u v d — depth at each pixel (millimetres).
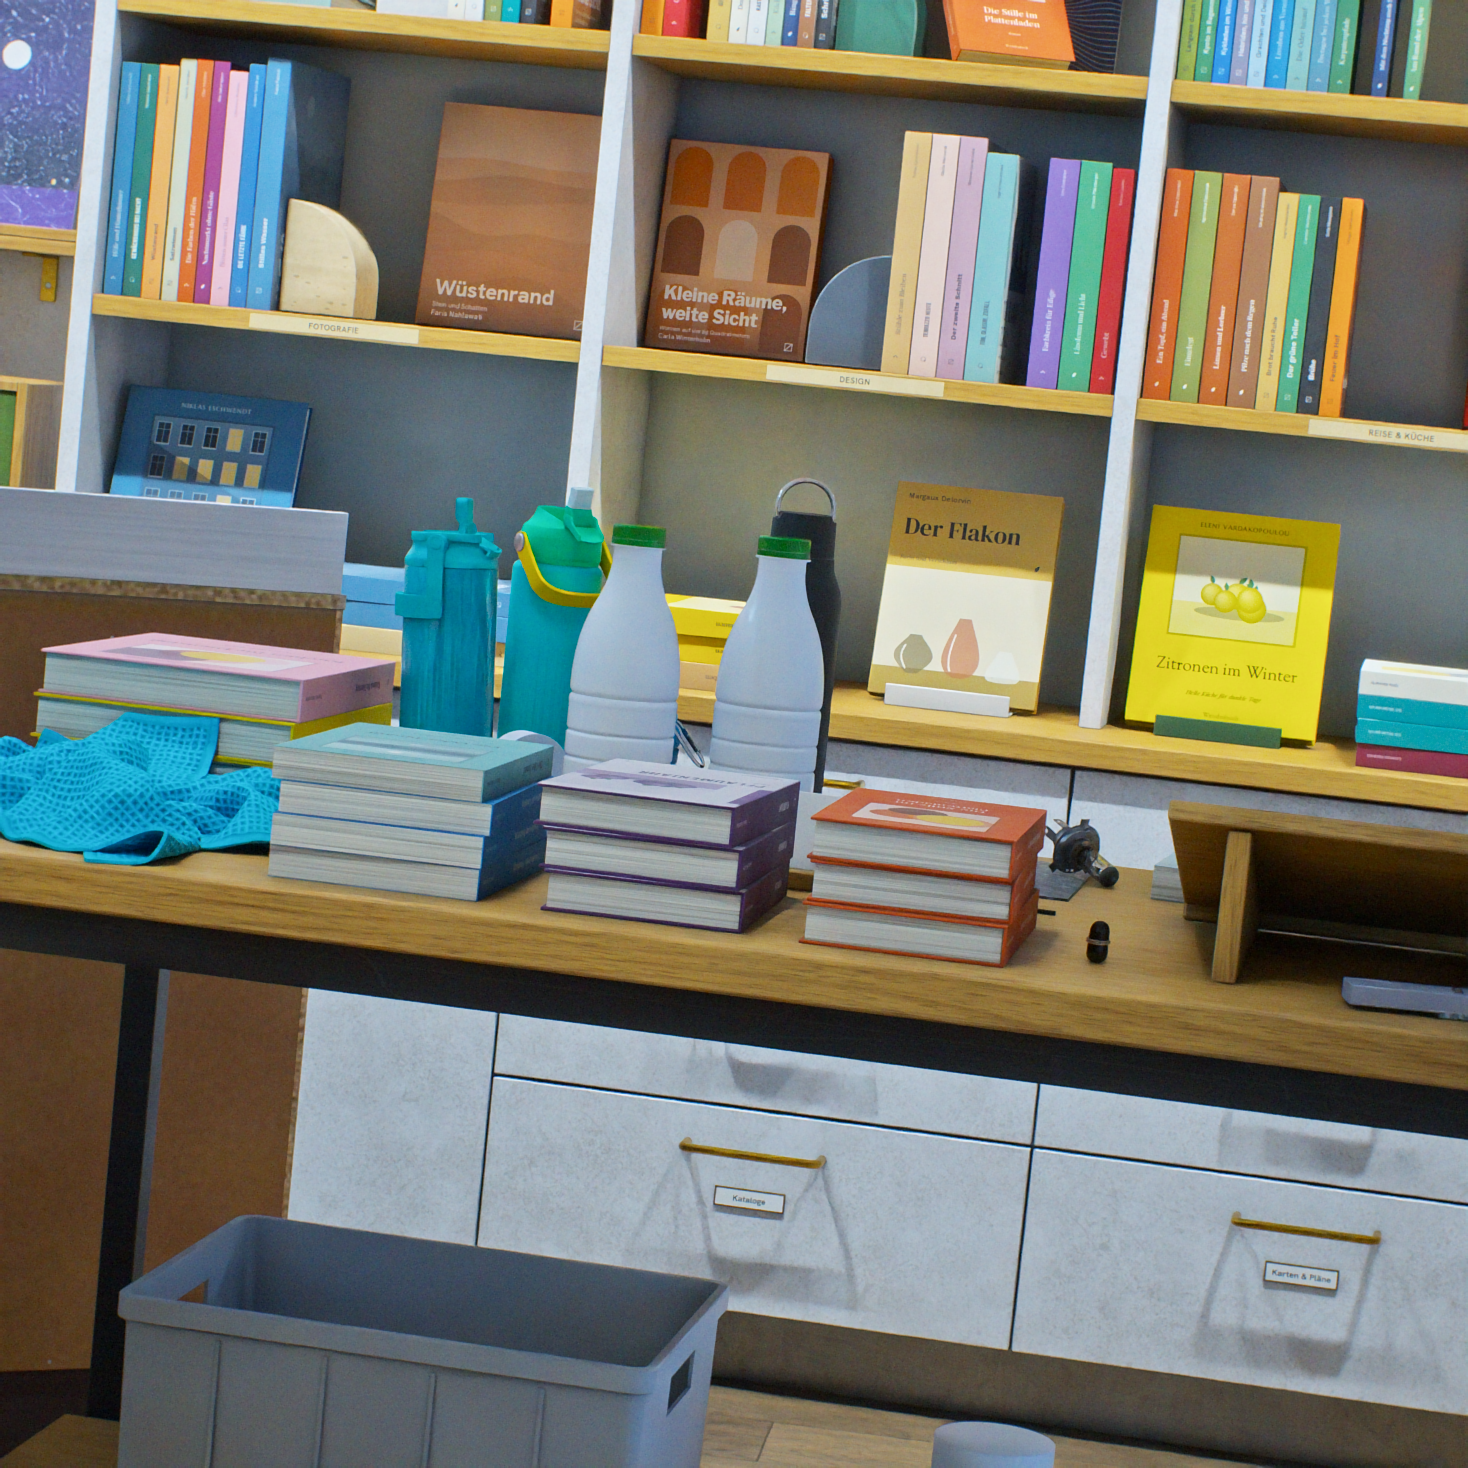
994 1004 2467
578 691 2905
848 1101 4225
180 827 2668
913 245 4314
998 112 4545
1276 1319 4158
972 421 4576
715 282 4544
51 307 4785
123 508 3661
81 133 4719
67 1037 3703
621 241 4394
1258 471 4521
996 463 4575
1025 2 4373
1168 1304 4178
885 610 4389
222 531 3711
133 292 4479
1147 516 4548
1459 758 4127
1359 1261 4137
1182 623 4326
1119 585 4316
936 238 4310
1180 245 4262
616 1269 3023
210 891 2555
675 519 4649
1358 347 4490
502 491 4685
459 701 3022
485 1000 2579
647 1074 4263
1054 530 4380
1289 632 4306
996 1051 2519
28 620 3632
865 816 2555
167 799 2795
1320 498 4510
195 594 3706
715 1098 4251
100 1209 3741
